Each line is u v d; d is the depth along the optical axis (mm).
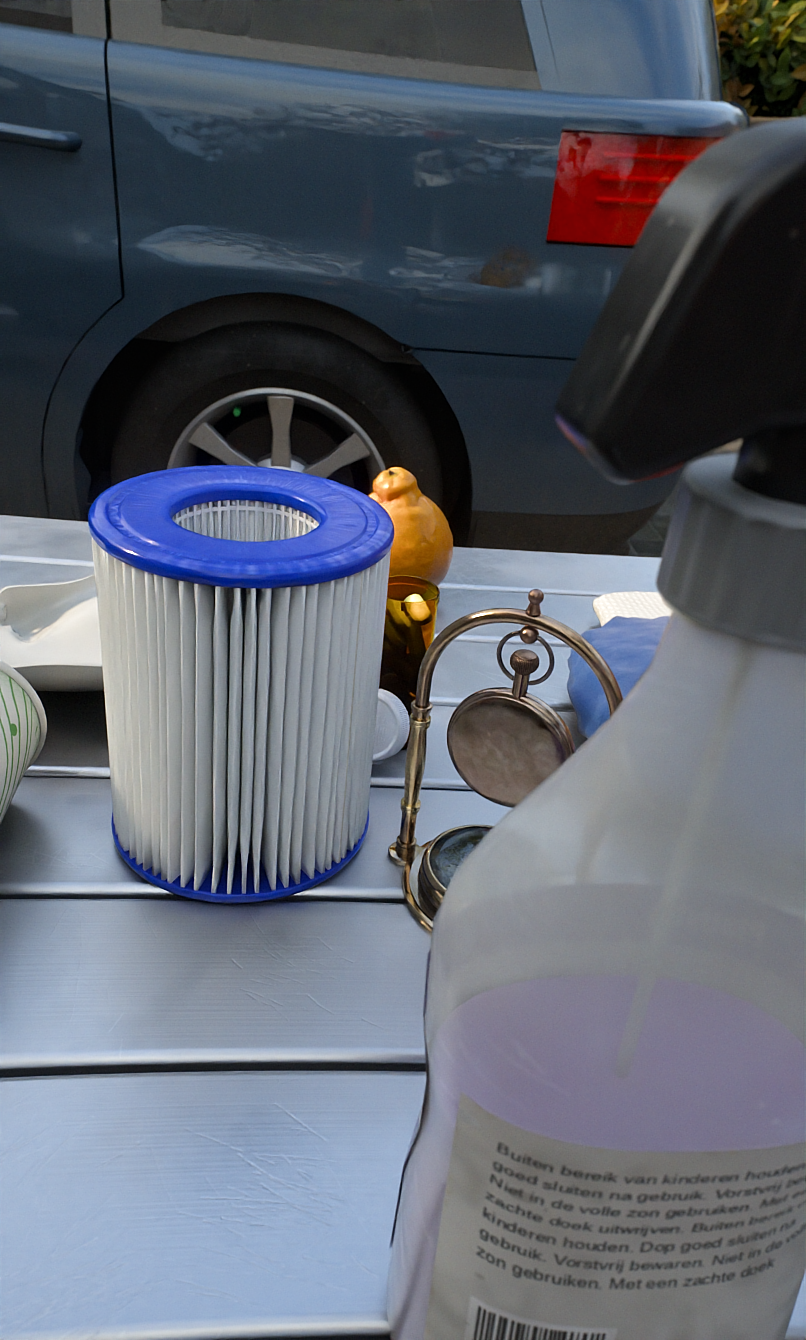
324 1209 278
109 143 1598
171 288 1680
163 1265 264
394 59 1626
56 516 1899
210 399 1785
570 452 1863
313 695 342
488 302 1723
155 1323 254
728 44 4061
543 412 1819
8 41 1548
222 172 1621
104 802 421
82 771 440
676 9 1695
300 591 314
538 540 1983
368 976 349
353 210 1654
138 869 379
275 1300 259
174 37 1595
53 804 417
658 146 1687
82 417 1800
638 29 1663
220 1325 254
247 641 320
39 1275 261
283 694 330
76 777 440
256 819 356
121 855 387
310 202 1645
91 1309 255
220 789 349
